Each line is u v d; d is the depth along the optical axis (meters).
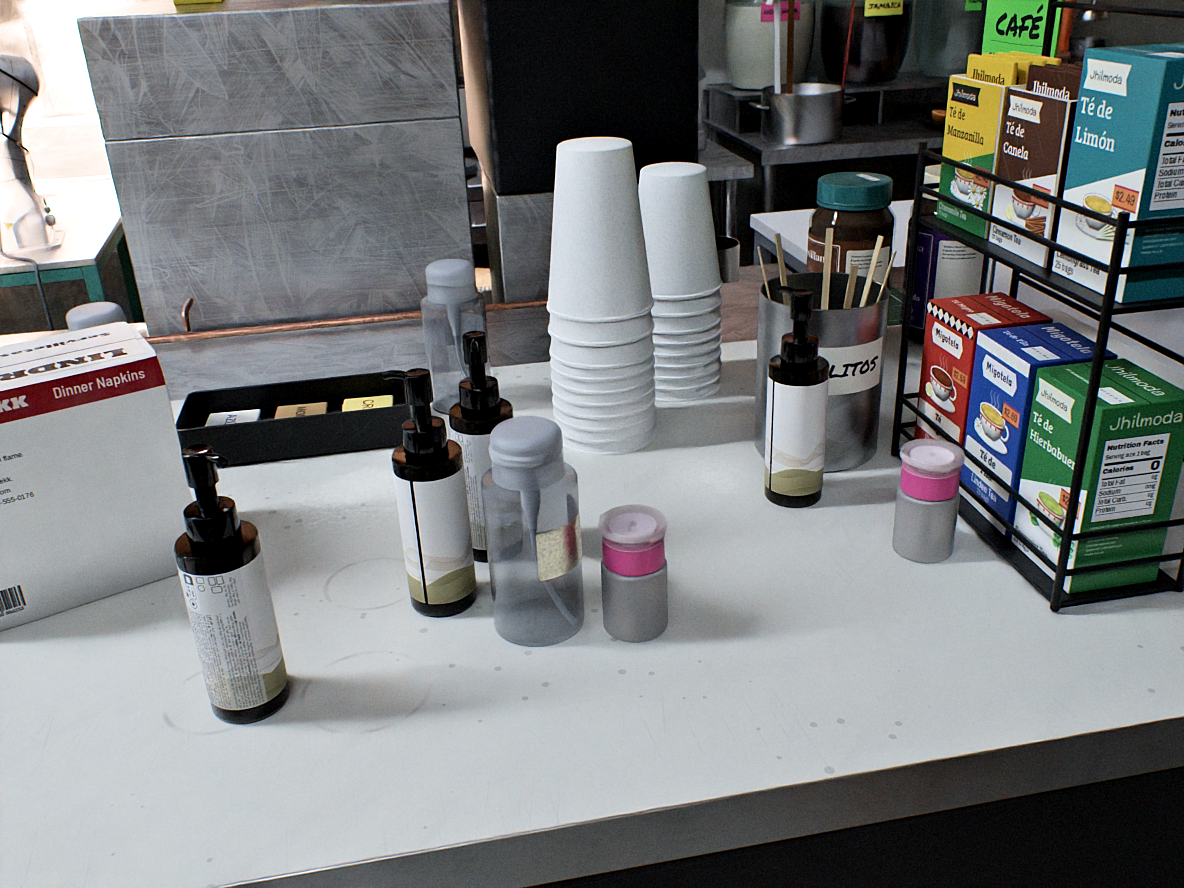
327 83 1.267
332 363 1.228
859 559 0.754
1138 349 1.956
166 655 0.681
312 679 0.653
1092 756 0.590
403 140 1.311
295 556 0.786
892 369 1.074
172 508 0.749
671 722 0.605
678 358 1.002
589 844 0.544
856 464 0.878
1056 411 0.680
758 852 0.588
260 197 1.306
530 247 1.397
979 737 0.585
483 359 0.716
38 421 0.679
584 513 0.829
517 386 1.070
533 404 1.027
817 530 0.792
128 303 2.875
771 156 3.199
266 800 0.561
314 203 1.321
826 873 0.605
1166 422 0.648
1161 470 0.663
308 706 0.630
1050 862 0.640
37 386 0.672
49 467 0.692
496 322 1.338
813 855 0.597
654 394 0.942
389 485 0.884
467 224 1.369
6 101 2.247
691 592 0.724
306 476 0.905
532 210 1.378
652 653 0.664
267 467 0.923
